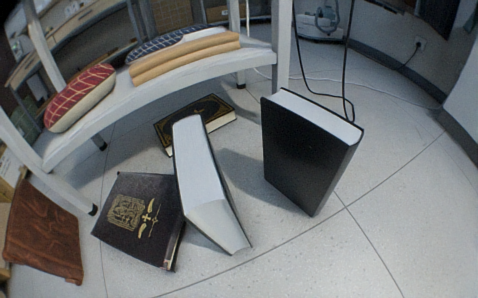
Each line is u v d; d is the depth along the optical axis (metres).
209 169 0.160
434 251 0.285
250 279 0.286
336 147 0.187
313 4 1.141
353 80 0.705
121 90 0.255
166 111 0.571
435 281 0.246
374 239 0.318
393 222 0.335
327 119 0.200
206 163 0.164
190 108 0.499
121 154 0.461
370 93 0.643
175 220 0.304
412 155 0.446
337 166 0.205
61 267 0.180
